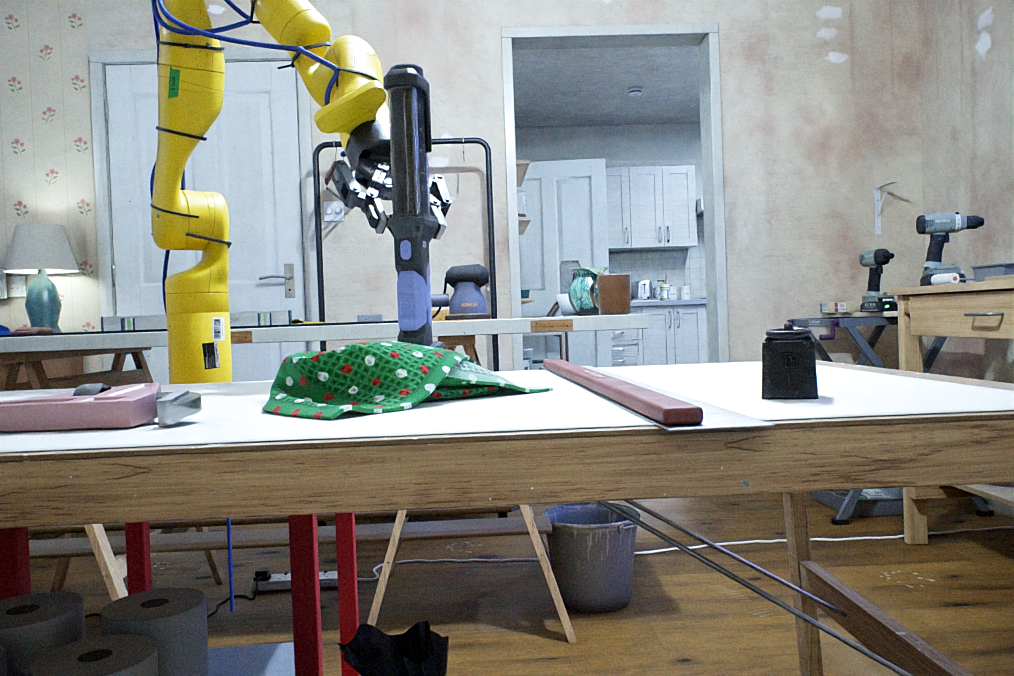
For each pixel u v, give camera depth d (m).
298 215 3.574
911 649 0.738
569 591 2.238
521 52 5.491
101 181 3.524
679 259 7.698
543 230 6.077
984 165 3.232
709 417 0.495
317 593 1.082
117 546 2.094
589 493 0.471
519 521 2.198
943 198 3.521
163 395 0.584
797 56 3.647
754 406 0.553
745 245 3.651
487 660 1.941
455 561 2.739
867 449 0.477
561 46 3.725
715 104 3.618
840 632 2.031
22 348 1.878
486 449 0.468
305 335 1.903
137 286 3.552
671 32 3.605
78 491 0.460
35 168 3.525
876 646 0.808
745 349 3.658
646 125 7.675
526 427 0.488
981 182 3.255
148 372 2.605
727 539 2.892
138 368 2.574
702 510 3.326
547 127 7.639
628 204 7.357
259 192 3.570
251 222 3.571
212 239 1.247
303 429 0.518
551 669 1.879
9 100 3.517
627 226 7.360
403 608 2.315
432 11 3.581
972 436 0.479
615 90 6.507
